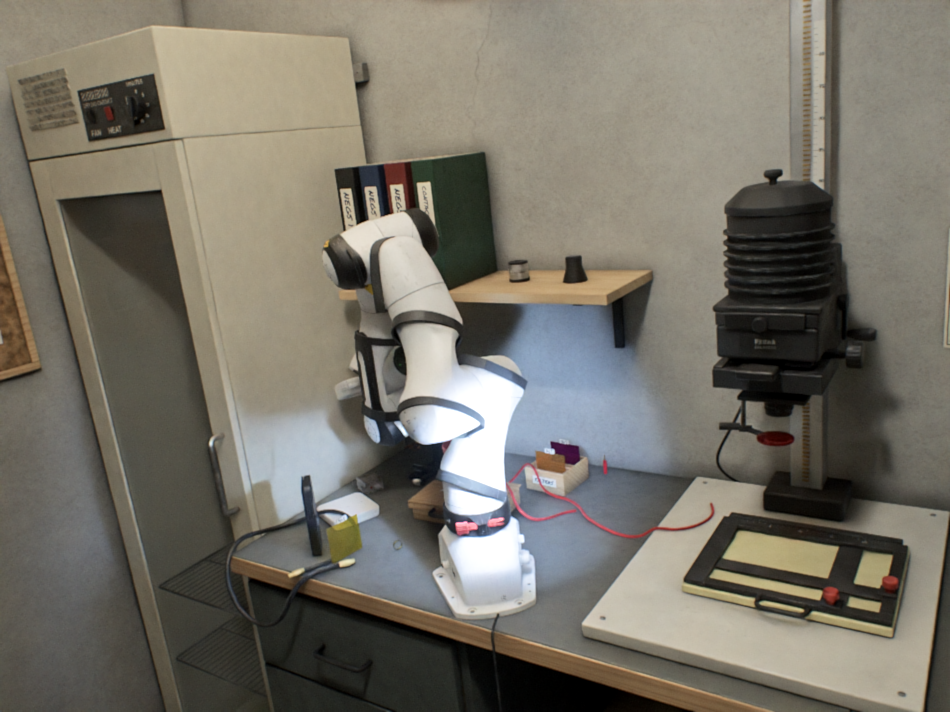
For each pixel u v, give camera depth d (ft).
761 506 4.983
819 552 4.307
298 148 5.751
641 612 4.046
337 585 4.786
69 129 5.439
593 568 4.651
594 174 5.425
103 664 6.804
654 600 4.134
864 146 4.503
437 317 4.329
